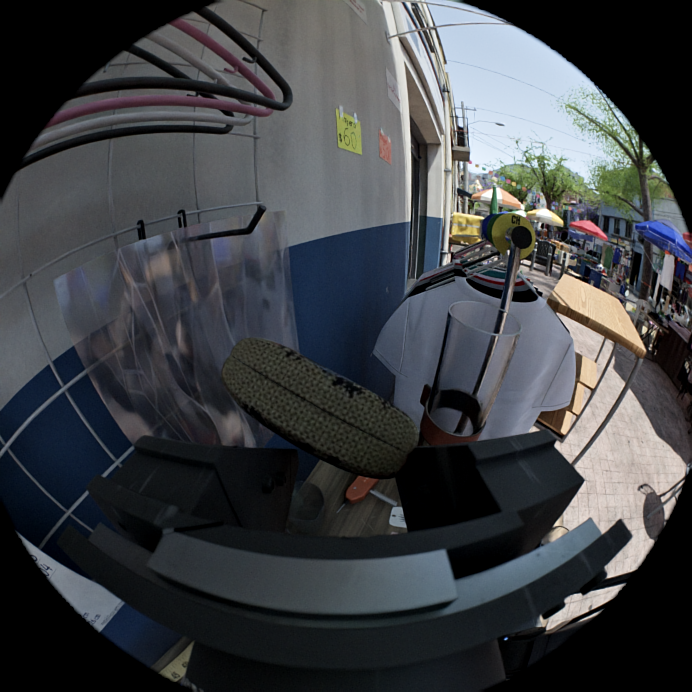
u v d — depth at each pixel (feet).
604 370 2.781
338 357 2.383
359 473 0.279
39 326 0.324
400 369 2.003
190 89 0.209
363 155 1.865
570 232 20.753
